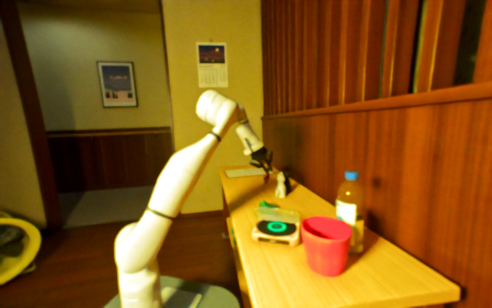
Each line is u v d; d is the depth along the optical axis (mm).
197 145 542
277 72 1502
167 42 1751
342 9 776
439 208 479
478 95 395
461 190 437
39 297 1158
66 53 2766
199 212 2002
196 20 1763
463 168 431
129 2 2615
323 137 930
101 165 3023
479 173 408
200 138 1910
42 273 1343
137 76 2936
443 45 483
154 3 2642
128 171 3096
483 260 415
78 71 2814
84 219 2086
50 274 1328
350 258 499
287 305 379
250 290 428
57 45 2740
